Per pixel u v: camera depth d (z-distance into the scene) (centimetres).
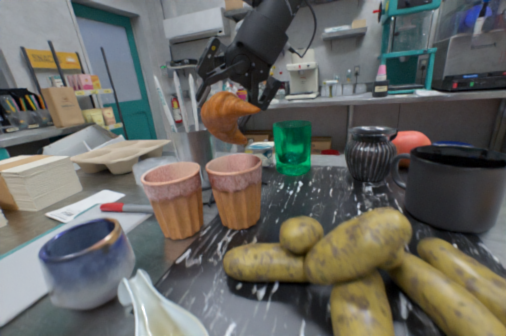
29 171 44.4
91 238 26.5
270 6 32.4
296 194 42.3
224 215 33.4
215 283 24.9
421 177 29.7
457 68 175.9
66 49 213.2
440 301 17.1
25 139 139.1
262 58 35.1
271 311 21.3
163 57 311.3
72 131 162.4
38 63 190.5
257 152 55.8
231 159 36.5
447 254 21.0
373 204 36.8
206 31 260.0
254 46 33.2
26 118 168.3
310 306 21.4
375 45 225.7
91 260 21.2
